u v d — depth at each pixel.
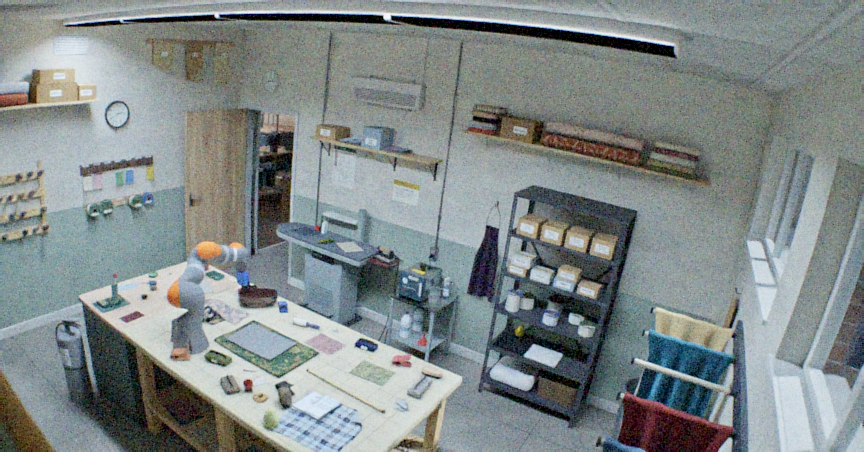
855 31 0.870
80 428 3.294
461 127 4.651
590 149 3.826
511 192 4.540
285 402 2.694
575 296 3.938
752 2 0.943
